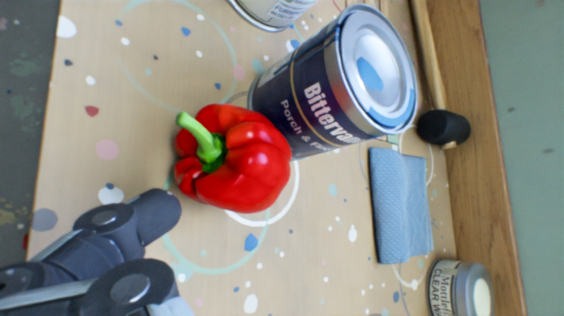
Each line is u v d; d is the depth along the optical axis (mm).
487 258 490
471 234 513
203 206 251
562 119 448
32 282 93
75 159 201
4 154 835
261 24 315
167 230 147
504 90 512
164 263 85
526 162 478
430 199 502
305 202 324
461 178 534
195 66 267
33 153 875
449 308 416
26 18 914
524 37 496
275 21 311
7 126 848
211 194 191
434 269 456
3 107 849
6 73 865
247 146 196
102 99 216
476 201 511
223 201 195
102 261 114
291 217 309
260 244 281
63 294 76
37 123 890
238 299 258
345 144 259
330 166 358
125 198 216
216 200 194
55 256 105
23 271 96
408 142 485
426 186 500
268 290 278
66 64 205
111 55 224
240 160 189
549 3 474
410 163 465
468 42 547
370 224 390
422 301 439
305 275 309
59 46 205
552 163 452
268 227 289
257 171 195
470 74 539
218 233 256
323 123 234
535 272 456
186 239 238
